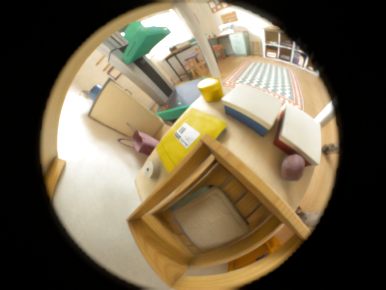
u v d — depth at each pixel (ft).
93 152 0.846
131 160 1.833
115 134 1.967
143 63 1.085
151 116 2.758
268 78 1.465
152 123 2.966
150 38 0.401
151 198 0.351
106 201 0.551
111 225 0.345
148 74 1.356
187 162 0.331
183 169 0.350
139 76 1.190
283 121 0.353
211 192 0.599
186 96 1.814
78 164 0.425
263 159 0.522
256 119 0.496
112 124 1.832
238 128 0.748
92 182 0.532
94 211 0.294
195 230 0.493
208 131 0.828
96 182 0.599
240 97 0.593
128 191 1.043
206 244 0.370
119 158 1.478
